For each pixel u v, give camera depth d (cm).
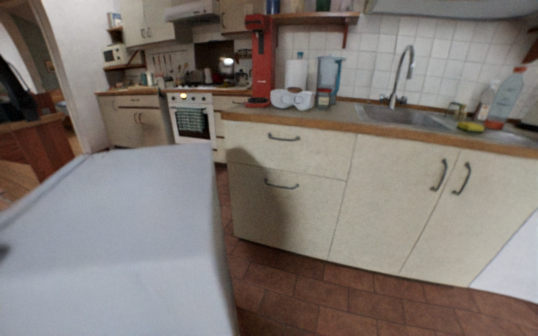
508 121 93.7
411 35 95.3
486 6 66.8
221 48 223.9
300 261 123.1
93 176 45.6
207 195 39.4
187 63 245.4
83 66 225.0
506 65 84.8
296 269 117.9
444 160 68.0
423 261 90.8
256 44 94.7
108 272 24.0
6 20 210.2
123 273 24.7
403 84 107.6
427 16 86.8
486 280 83.3
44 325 26.2
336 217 96.4
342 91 121.2
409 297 97.7
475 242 77.2
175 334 35.1
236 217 119.7
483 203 69.4
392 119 105.6
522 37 78.7
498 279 80.8
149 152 59.2
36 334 26.8
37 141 91.6
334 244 104.4
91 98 244.8
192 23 205.1
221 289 34.2
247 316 93.0
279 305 98.3
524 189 61.6
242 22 175.5
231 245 134.4
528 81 84.2
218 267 34.9
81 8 204.4
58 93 430.8
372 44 104.1
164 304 29.7
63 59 200.9
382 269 101.5
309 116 82.2
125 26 214.5
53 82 417.7
